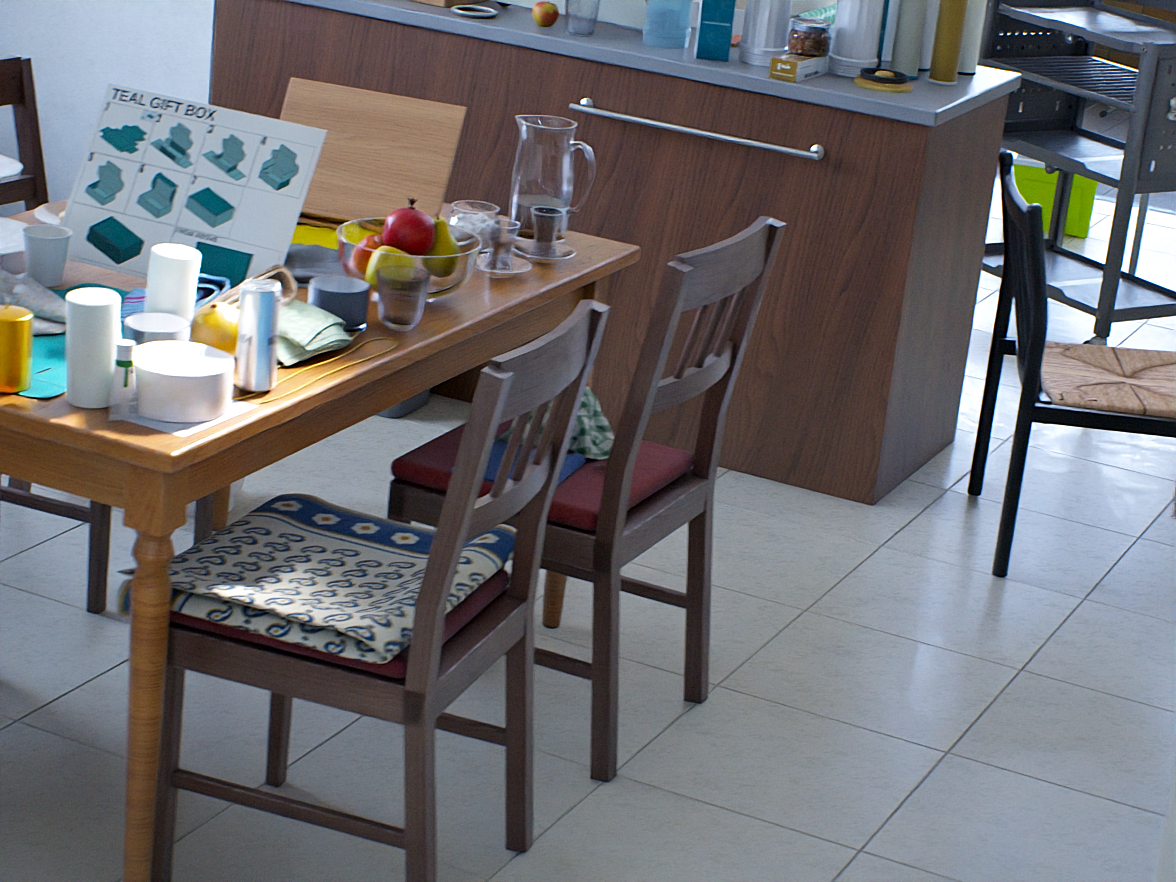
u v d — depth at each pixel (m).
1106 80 7.184
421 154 4.650
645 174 5.842
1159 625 5.310
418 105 4.670
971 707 4.825
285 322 3.910
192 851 4.005
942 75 5.774
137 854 3.751
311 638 3.635
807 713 4.723
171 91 6.341
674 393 4.253
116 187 4.231
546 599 4.950
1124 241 6.900
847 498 5.828
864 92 5.601
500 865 4.065
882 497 5.858
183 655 3.748
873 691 4.847
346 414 4.016
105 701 4.469
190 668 3.751
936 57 5.772
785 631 5.075
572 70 5.855
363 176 4.664
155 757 3.710
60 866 3.920
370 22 6.050
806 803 4.380
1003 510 5.422
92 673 4.569
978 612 5.274
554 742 4.501
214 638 3.724
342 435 5.886
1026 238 5.330
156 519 3.562
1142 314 7.049
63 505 4.778
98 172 4.250
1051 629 5.229
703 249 4.155
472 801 4.260
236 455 3.743
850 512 5.755
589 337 3.821
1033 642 5.155
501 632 3.889
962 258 5.997
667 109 5.777
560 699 4.670
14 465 3.675
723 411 4.556
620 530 4.256
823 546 5.538
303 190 4.112
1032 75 7.095
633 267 5.914
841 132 5.612
